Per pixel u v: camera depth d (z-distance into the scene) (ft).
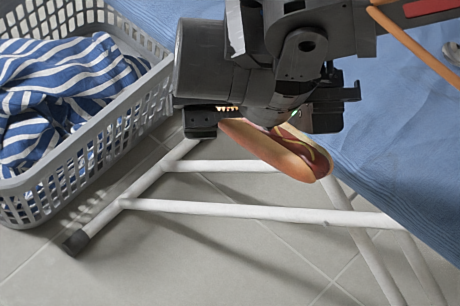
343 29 2.437
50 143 6.560
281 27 2.427
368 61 3.733
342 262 6.603
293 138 3.139
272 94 2.628
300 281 6.522
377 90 3.664
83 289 6.448
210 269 6.548
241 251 6.624
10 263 6.530
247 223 6.735
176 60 2.667
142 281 6.489
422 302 6.468
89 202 6.786
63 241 6.625
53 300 6.402
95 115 6.102
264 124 2.939
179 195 6.834
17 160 6.464
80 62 6.652
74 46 6.717
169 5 3.842
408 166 3.490
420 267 5.123
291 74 2.541
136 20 3.867
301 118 3.158
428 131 3.575
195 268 6.549
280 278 6.529
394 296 5.035
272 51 2.500
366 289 6.505
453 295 6.500
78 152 6.755
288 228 6.725
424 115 3.611
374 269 4.974
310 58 2.490
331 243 6.675
